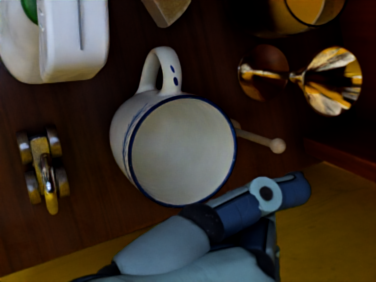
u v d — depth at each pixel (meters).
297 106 0.514
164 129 0.464
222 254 0.162
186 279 0.149
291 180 0.192
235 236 0.218
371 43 0.482
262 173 0.508
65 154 0.450
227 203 0.178
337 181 0.607
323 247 0.472
